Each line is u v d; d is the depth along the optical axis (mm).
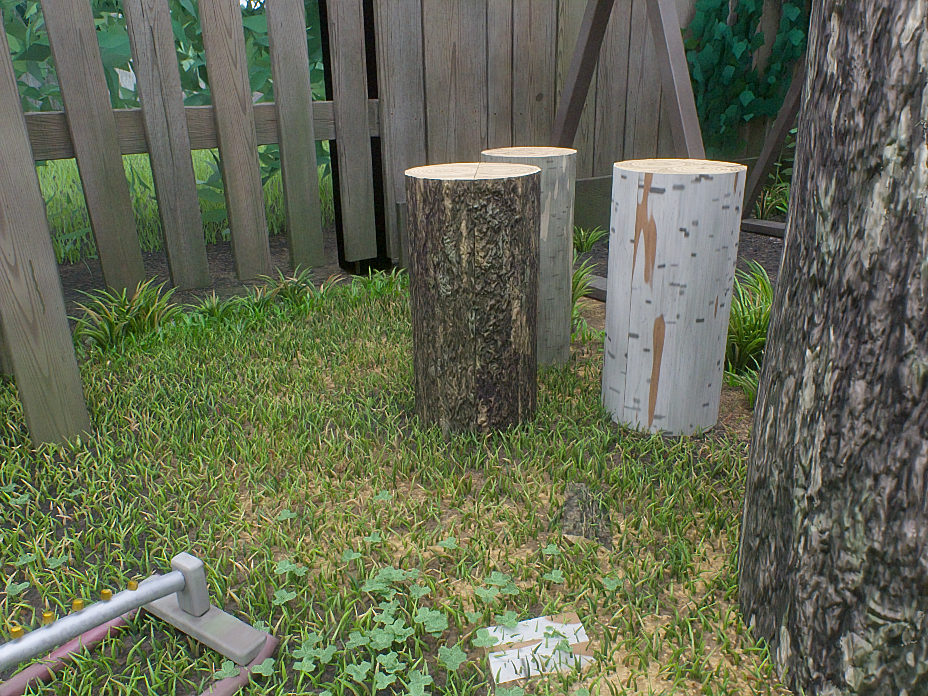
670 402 854
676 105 1171
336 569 618
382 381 1002
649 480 762
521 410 874
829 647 471
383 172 1492
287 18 1286
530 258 820
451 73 1507
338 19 1340
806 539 471
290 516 688
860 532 433
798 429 476
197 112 1262
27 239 782
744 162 2150
